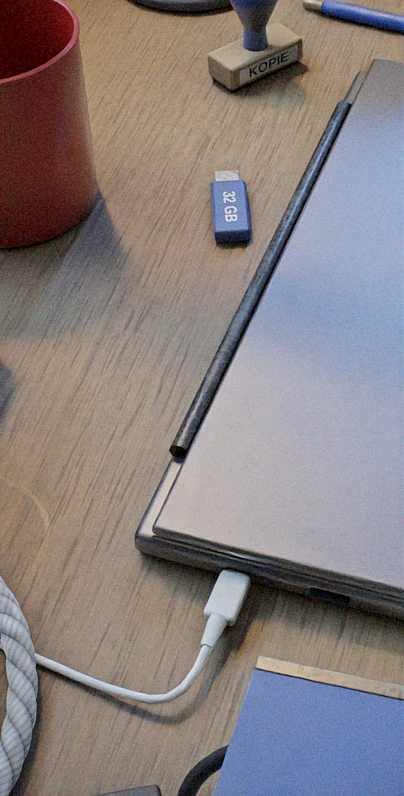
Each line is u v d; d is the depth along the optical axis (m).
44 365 0.582
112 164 0.677
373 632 0.482
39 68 0.566
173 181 0.665
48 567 0.509
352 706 0.401
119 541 0.516
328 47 0.742
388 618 0.486
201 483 0.505
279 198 0.653
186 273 0.618
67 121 0.598
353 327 0.558
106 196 0.659
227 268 0.620
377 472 0.505
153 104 0.711
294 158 0.674
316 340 0.554
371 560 0.478
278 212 0.645
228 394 0.536
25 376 0.578
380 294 0.571
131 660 0.479
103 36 0.760
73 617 0.493
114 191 0.662
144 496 0.531
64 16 0.605
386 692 0.404
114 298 0.609
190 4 0.766
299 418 0.525
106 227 0.643
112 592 0.500
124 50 0.749
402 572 0.473
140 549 0.505
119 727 0.460
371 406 0.528
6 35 0.633
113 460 0.544
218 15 0.770
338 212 0.609
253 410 0.529
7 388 0.574
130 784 0.444
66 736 0.458
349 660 0.475
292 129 0.691
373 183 0.623
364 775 0.385
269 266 0.589
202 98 0.713
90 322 0.599
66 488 0.535
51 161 0.604
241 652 0.479
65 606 0.496
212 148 0.682
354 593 0.480
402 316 0.562
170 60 0.740
